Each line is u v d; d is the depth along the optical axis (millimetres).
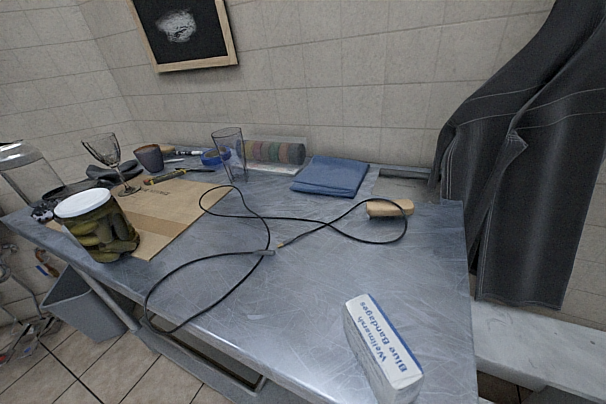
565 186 493
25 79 983
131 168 922
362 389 273
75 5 927
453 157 503
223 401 1022
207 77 840
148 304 422
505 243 602
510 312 708
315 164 740
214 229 552
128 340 1298
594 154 441
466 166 497
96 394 1100
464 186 520
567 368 584
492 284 682
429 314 334
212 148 1023
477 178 538
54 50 969
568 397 686
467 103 456
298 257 451
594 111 416
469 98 454
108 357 1234
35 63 970
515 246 585
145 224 595
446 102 571
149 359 1202
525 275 612
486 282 683
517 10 447
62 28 946
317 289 389
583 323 715
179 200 674
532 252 578
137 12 806
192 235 543
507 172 521
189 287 422
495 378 980
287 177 722
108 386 1122
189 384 1090
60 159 1153
